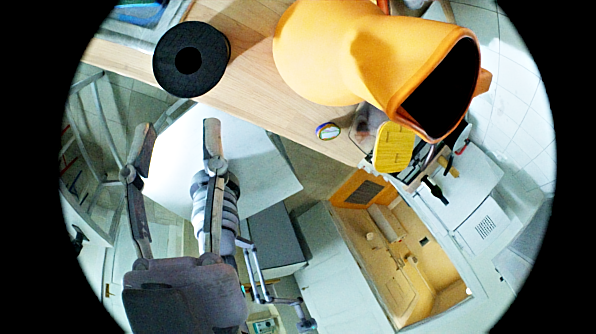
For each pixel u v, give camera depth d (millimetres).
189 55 151
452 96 98
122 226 1058
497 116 389
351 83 124
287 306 1694
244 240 604
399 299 1630
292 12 120
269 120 302
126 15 73
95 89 390
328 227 2092
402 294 1748
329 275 1761
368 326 1175
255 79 241
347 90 146
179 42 98
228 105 252
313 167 1828
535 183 280
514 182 499
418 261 2868
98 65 87
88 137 557
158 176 461
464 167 776
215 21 155
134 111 733
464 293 1421
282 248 1275
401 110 78
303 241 1492
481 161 686
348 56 106
